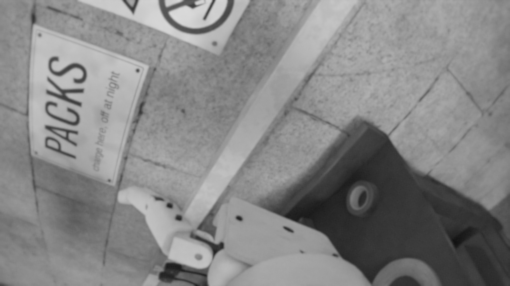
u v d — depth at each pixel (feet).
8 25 0.963
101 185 1.762
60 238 2.216
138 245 2.316
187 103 1.420
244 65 1.312
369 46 1.286
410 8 1.148
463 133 1.771
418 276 0.995
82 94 1.279
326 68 1.355
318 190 1.734
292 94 1.444
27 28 0.997
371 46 1.286
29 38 1.031
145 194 0.528
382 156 1.510
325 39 1.150
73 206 1.895
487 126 1.755
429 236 1.056
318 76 1.382
